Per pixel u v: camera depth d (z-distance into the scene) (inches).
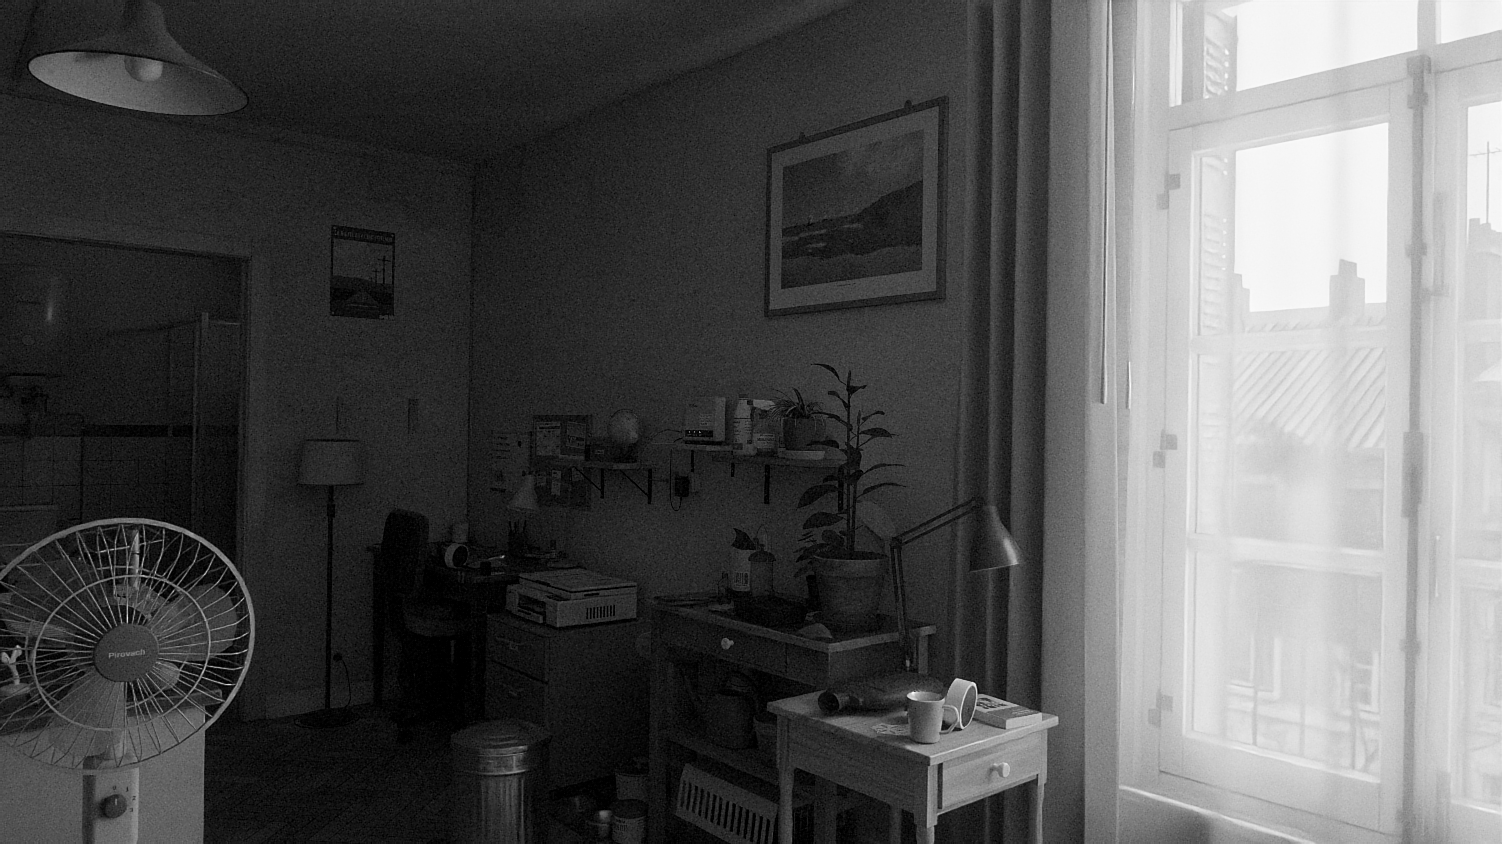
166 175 164.92
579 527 167.37
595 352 164.35
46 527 229.88
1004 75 96.86
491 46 136.36
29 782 64.17
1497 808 68.61
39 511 228.99
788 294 128.27
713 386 140.61
